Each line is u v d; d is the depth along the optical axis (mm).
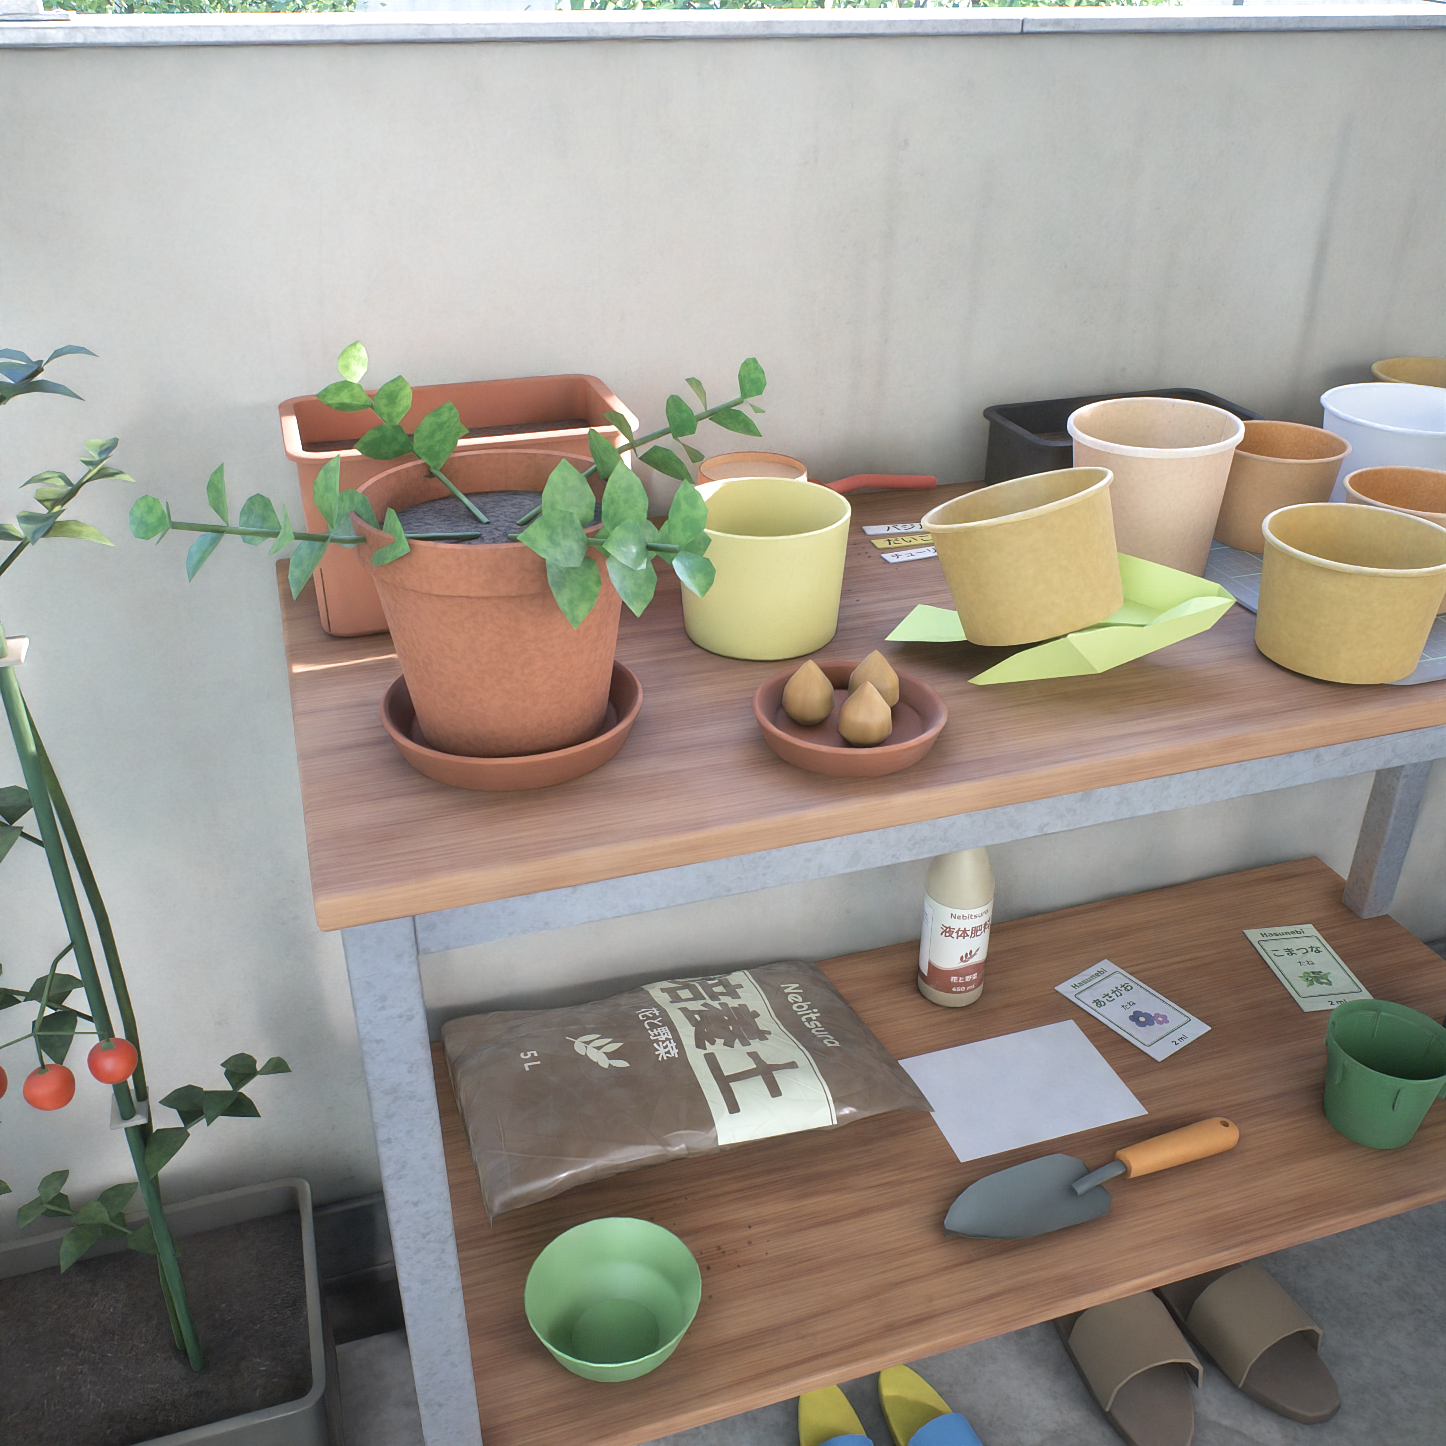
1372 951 1381
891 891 1383
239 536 1017
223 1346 1087
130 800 1085
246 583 1034
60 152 871
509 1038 1177
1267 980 1341
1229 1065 1238
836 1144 1154
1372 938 1399
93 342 926
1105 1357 1239
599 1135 1068
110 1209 1025
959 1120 1178
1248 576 984
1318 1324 1327
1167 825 1464
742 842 711
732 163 1004
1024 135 1064
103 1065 820
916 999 1315
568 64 939
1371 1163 1137
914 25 988
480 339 1006
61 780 1060
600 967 1311
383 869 671
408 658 719
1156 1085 1216
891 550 1034
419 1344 821
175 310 933
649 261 1018
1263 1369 1266
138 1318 1109
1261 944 1387
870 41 995
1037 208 1095
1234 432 948
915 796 734
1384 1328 1323
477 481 786
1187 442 995
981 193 1075
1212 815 1479
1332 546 900
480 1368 970
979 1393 1262
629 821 709
